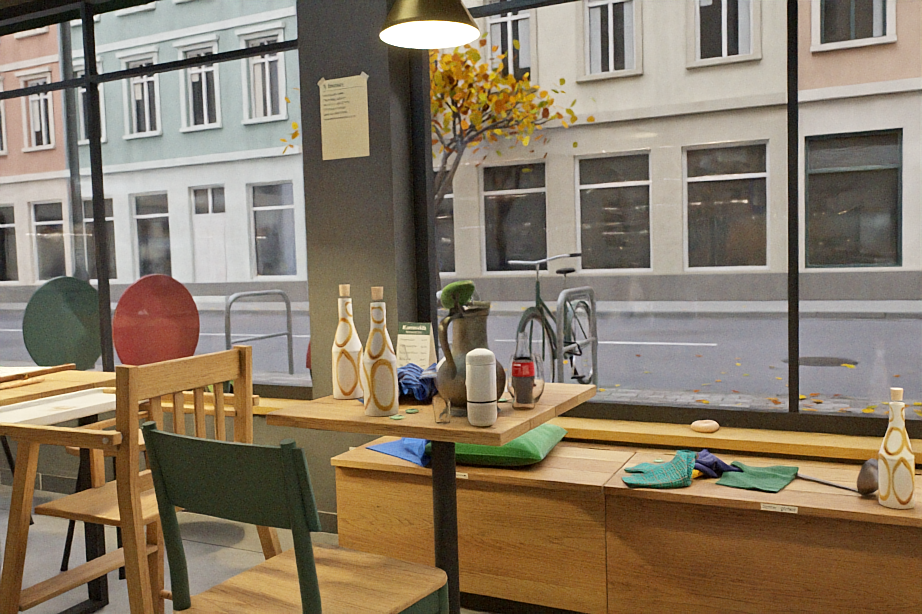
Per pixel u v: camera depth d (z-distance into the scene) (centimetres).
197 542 312.4
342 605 145.2
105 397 219.4
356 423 172.8
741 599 206.6
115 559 211.3
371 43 292.7
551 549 228.7
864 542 193.1
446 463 195.2
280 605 145.9
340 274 305.7
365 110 295.7
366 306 301.6
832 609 197.3
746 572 205.6
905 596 190.0
